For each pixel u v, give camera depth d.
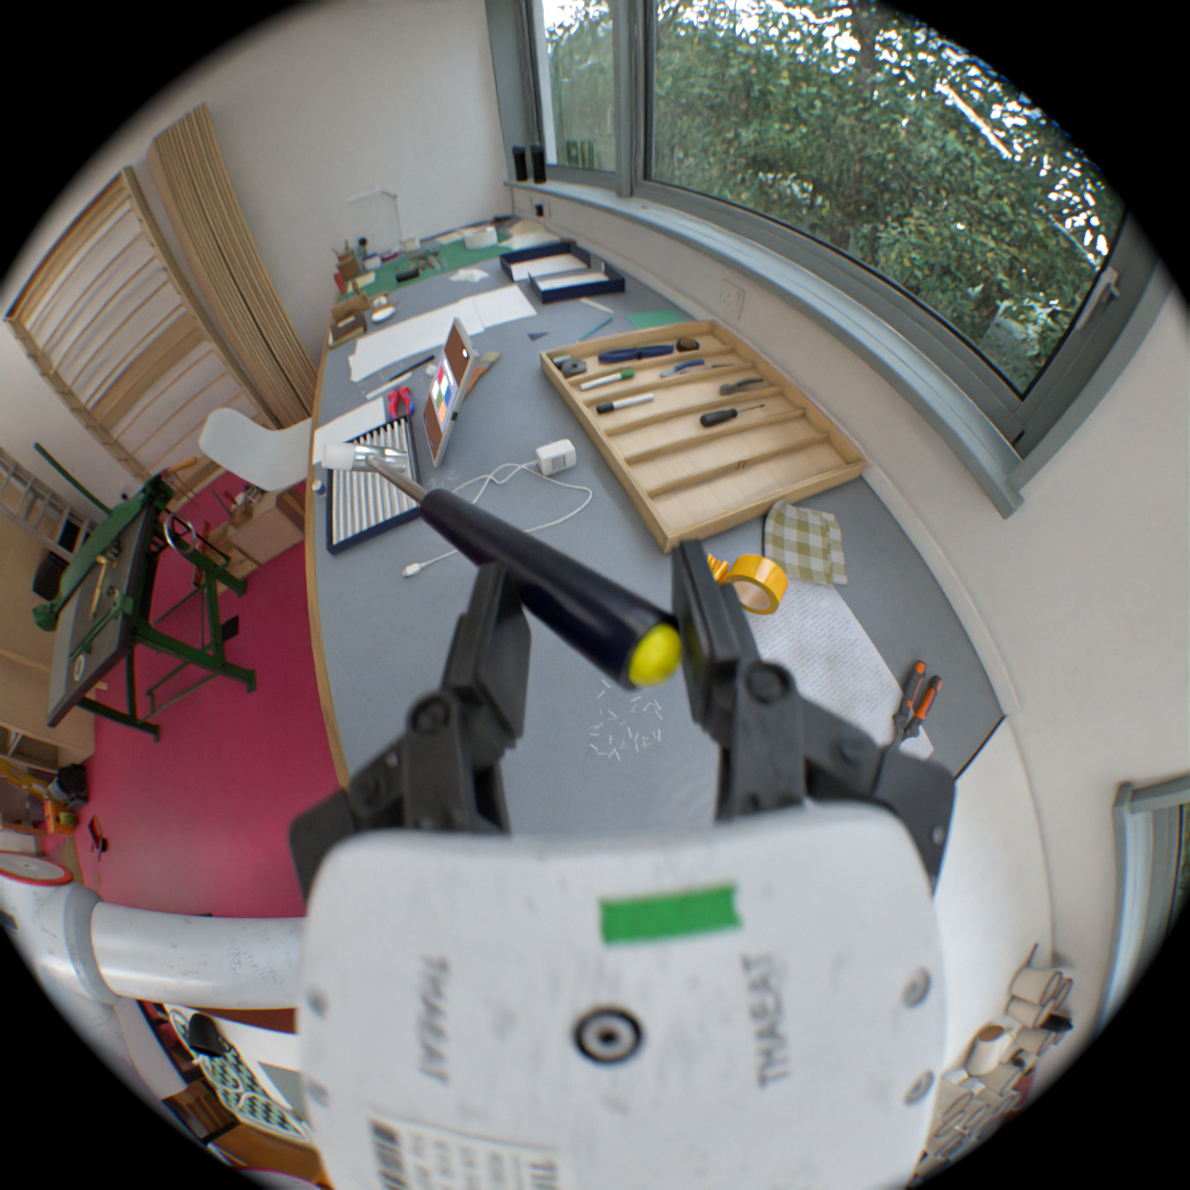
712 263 0.762
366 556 0.650
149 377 1.168
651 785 0.490
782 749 0.058
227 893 1.005
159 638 0.928
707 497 0.663
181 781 1.215
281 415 1.994
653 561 0.622
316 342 1.845
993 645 0.483
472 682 0.076
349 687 0.555
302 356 1.711
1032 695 0.404
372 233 1.404
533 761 0.508
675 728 0.519
